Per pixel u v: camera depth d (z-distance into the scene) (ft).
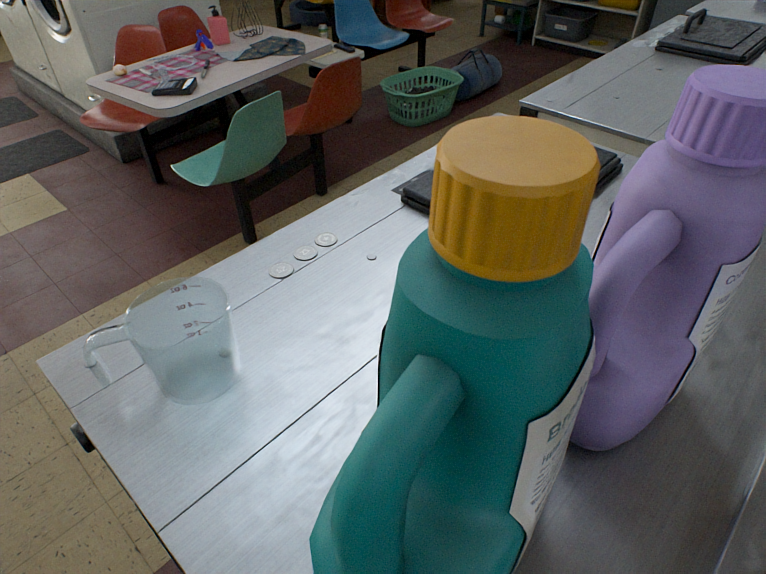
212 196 9.889
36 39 11.410
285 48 8.823
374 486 0.538
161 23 9.952
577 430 1.101
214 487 1.097
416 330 0.601
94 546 5.042
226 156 6.877
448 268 0.601
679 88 2.734
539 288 0.578
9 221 9.326
